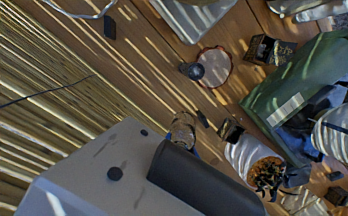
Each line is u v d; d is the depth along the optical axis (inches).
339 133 13.66
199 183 2.69
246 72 16.50
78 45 13.00
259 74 16.85
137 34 13.45
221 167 20.84
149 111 16.20
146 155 3.20
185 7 11.29
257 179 15.89
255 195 3.17
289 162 20.70
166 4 11.02
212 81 15.91
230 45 15.18
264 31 15.31
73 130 6.27
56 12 12.01
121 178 2.27
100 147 2.61
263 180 15.02
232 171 21.47
